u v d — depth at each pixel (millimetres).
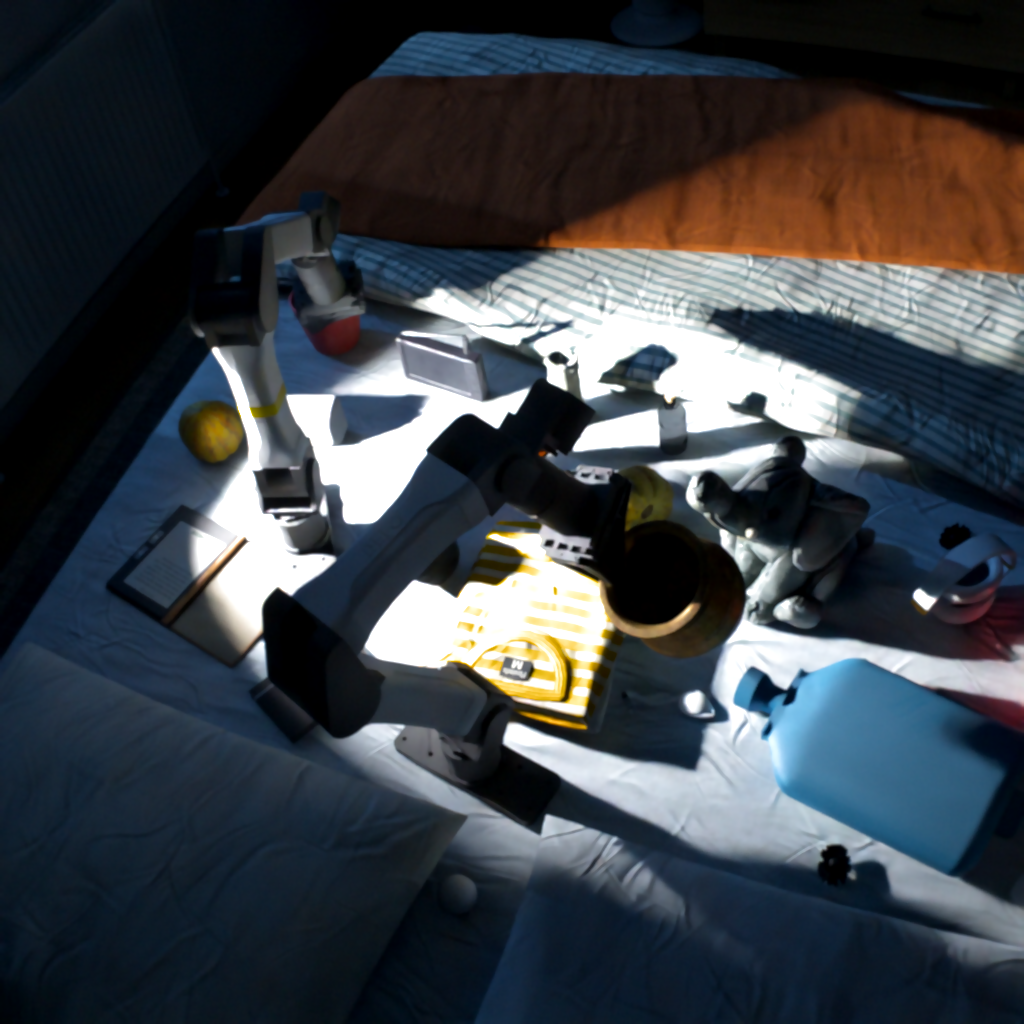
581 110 2123
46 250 2562
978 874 1246
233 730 1459
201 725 1358
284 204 2018
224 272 1386
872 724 1320
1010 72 3081
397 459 1724
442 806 1367
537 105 2148
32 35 2458
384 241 1910
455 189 2002
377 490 1690
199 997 1122
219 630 1556
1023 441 1533
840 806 1274
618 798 1353
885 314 1725
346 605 1019
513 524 1574
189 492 1727
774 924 1125
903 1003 1045
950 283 1753
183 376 2732
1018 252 1769
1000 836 1271
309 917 1182
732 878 1184
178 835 1226
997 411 1576
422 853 1254
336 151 2123
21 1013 1144
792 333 1709
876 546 1542
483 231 1916
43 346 2613
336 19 3680
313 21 3556
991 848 1263
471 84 2221
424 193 2005
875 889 1251
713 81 2138
